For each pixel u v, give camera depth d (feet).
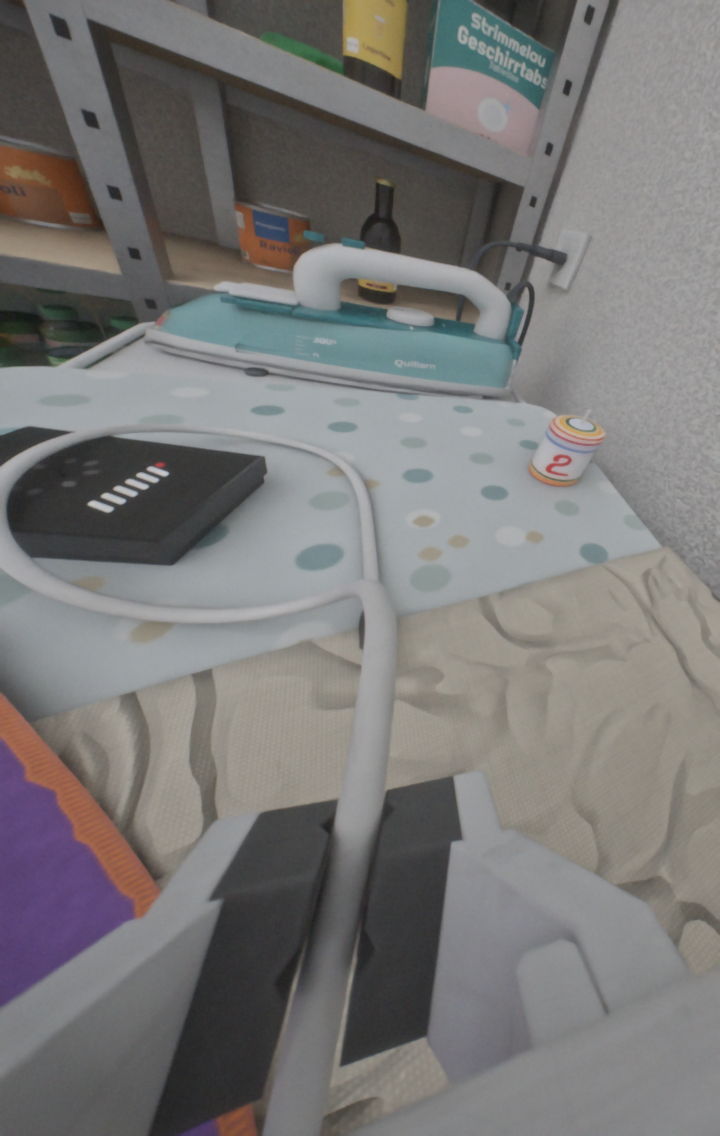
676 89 1.065
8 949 0.225
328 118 1.993
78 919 0.240
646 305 1.120
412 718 0.388
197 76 1.805
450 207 2.659
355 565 0.535
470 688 0.428
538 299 1.865
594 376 1.353
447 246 2.835
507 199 2.438
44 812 0.269
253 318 0.953
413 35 2.026
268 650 0.412
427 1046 0.238
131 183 1.274
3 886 0.240
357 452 0.766
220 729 0.341
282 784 0.321
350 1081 0.223
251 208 1.891
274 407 0.828
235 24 1.815
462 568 0.581
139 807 0.290
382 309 1.172
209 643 0.403
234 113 2.016
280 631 0.432
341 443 0.778
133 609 0.387
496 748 0.385
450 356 1.120
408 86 2.159
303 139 2.173
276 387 0.904
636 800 0.379
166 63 1.804
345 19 1.262
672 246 1.037
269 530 0.547
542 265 1.848
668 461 0.997
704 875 0.344
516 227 1.779
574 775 0.383
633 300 1.178
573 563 0.655
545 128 1.541
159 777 0.306
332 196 2.401
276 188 2.286
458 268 1.075
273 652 0.406
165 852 0.275
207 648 0.398
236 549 0.507
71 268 1.378
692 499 0.917
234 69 1.174
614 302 1.271
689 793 0.397
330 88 1.269
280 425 0.776
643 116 1.194
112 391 0.726
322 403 0.897
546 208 1.850
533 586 0.579
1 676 0.337
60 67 1.069
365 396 0.986
